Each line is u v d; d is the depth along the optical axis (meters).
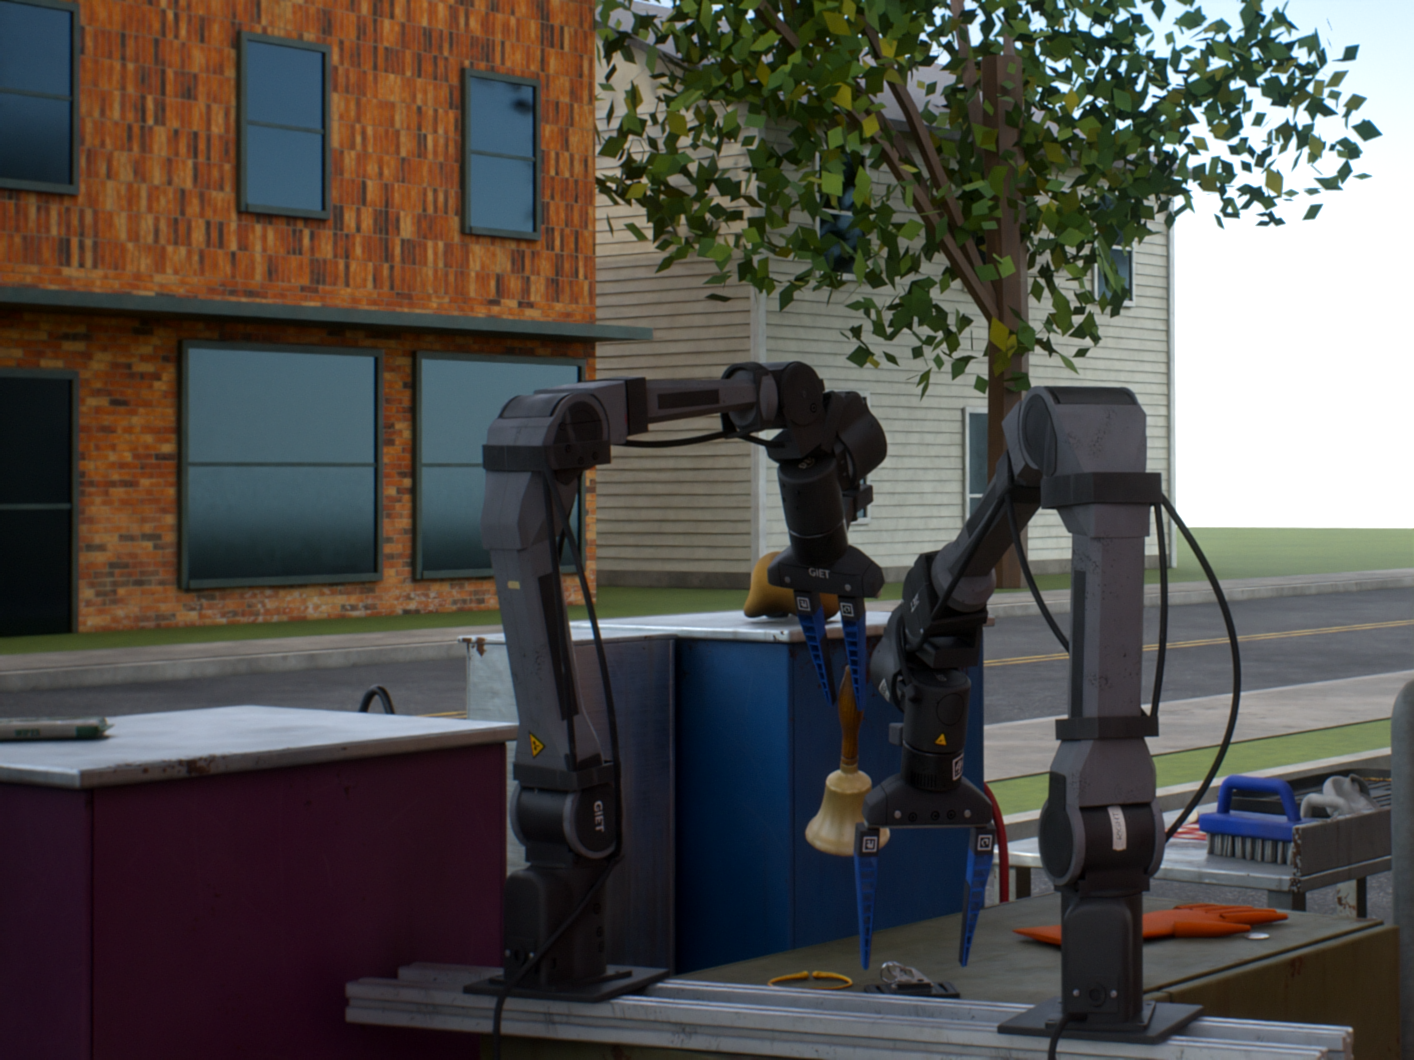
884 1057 2.106
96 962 2.133
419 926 2.408
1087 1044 2.044
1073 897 2.075
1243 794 4.440
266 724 2.509
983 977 2.487
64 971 2.137
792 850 2.891
